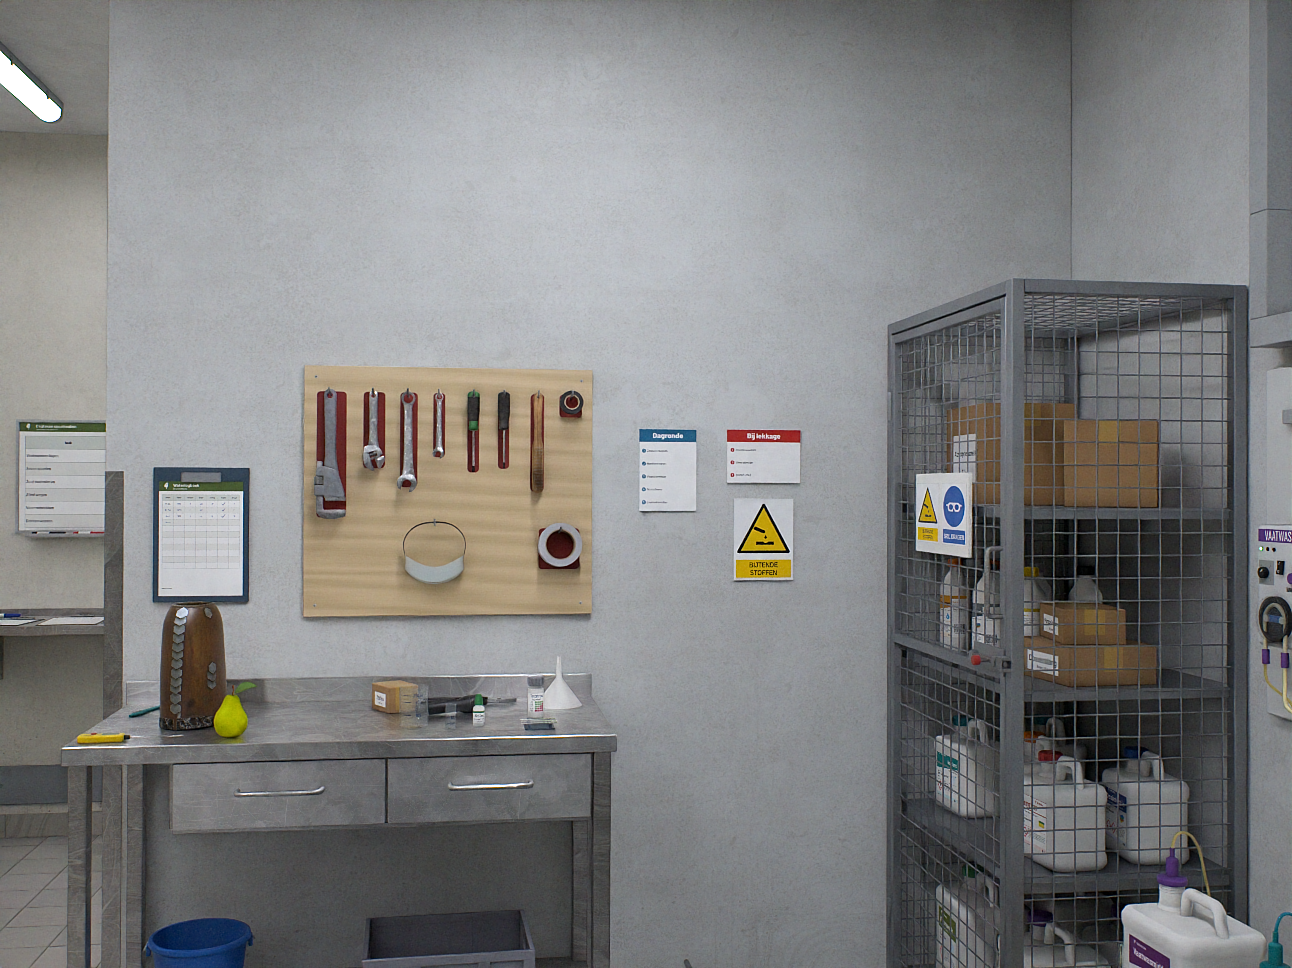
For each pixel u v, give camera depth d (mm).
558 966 3326
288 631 3324
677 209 3483
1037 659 2938
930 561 3233
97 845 5134
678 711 3472
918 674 3313
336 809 2795
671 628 3471
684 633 3477
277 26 3332
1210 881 2822
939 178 3593
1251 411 2820
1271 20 2651
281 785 2779
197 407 3295
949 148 3598
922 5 3590
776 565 3508
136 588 3270
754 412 3510
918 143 3585
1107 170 3449
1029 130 3633
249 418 3314
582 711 3166
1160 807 2798
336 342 3348
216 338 3303
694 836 3476
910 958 3563
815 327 3537
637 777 3455
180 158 3294
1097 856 2847
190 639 2905
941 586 3447
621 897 3446
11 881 4663
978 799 3296
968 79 3608
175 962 2891
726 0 3508
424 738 2818
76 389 5293
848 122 3556
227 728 2799
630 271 3463
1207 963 2393
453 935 3227
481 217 3405
